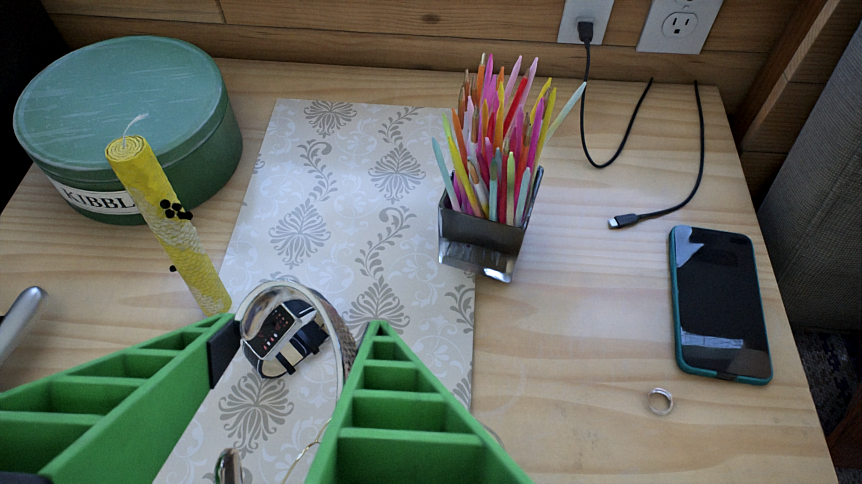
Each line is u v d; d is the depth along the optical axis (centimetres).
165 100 57.0
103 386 12.3
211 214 59.8
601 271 56.2
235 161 62.7
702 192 61.8
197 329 15.4
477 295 54.6
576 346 51.7
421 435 10.7
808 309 62.8
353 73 72.3
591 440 47.1
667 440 47.1
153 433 12.3
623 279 55.7
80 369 12.9
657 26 65.4
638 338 52.2
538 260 56.8
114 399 12.4
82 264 56.3
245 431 47.0
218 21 70.0
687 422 48.0
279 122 66.9
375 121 67.1
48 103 56.6
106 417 10.9
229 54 73.7
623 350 51.5
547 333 52.4
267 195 60.8
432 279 55.1
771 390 49.6
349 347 16.8
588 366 50.7
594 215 60.0
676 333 51.8
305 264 56.0
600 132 66.8
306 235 57.9
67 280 55.3
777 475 45.7
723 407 48.7
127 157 36.6
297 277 55.2
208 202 60.7
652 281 55.6
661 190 61.9
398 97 69.9
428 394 12.2
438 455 10.6
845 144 51.2
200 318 53.1
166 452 12.9
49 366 50.4
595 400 49.0
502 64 71.6
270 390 48.9
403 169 63.0
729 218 59.9
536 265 56.5
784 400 49.1
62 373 12.6
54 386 12.3
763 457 46.5
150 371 13.9
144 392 11.9
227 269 55.7
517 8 65.5
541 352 51.4
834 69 54.2
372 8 66.9
